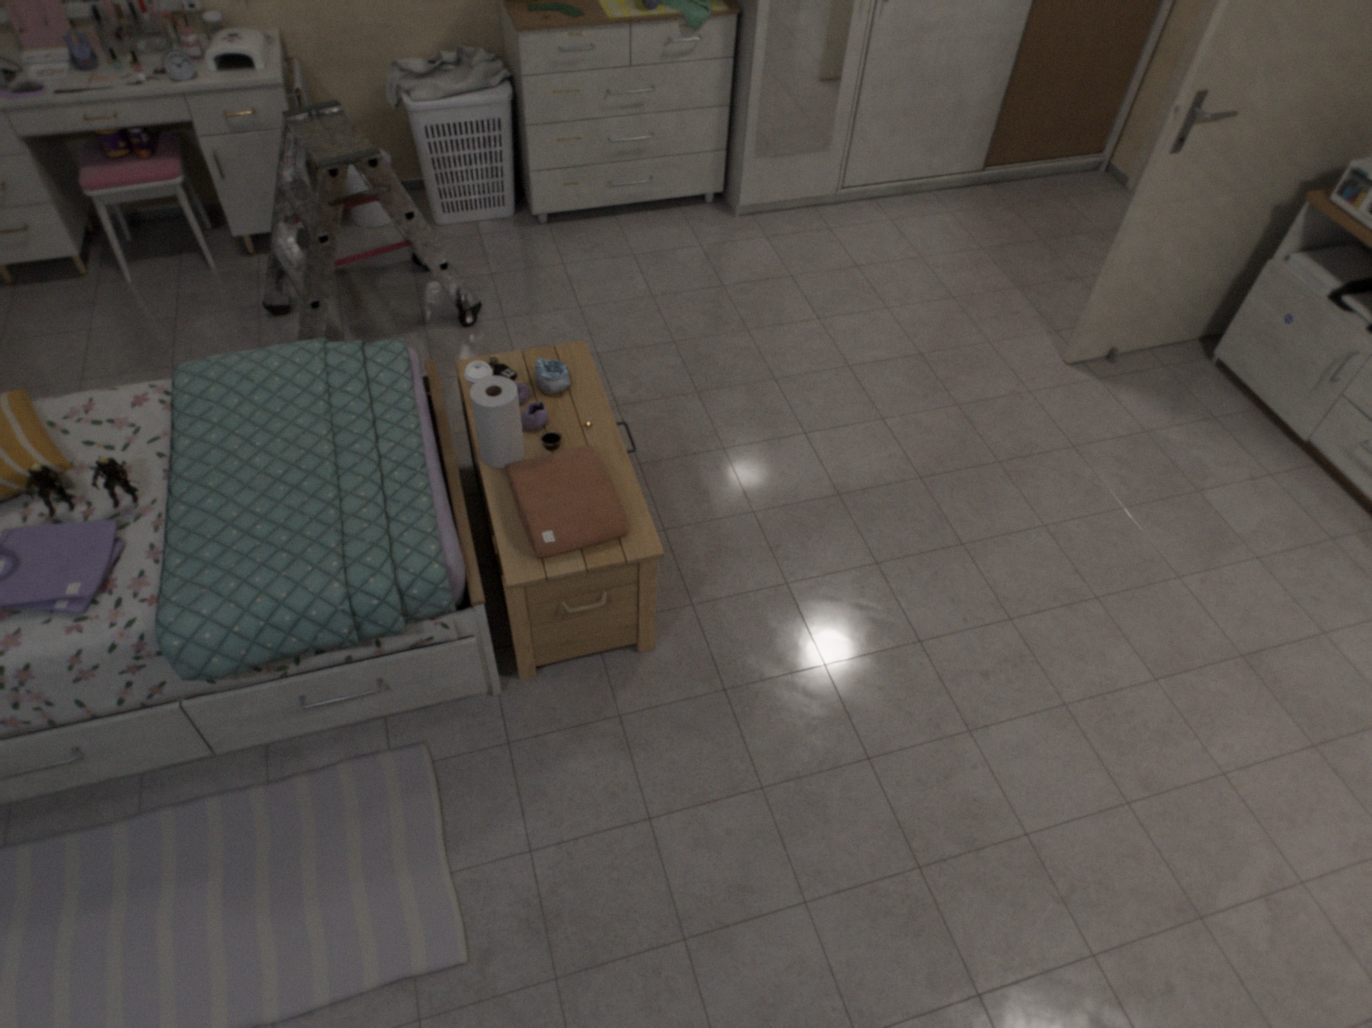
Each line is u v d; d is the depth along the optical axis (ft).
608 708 8.730
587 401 9.260
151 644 6.974
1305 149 10.775
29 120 11.011
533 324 12.447
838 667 9.128
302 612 6.951
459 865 7.718
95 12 11.213
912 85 13.572
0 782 7.470
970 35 13.256
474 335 12.246
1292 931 7.639
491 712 8.653
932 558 10.082
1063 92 14.539
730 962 7.309
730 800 8.186
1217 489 10.947
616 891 7.632
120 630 6.900
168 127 12.869
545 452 8.772
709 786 8.263
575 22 11.913
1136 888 7.821
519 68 12.248
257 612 6.887
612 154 13.429
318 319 11.225
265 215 12.669
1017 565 10.066
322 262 10.772
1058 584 9.918
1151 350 12.631
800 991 7.192
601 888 7.643
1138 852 8.026
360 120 13.552
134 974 7.056
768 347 12.332
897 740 8.635
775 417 11.446
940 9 12.838
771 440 11.179
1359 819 8.306
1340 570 10.208
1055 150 15.324
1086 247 14.237
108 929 7.258
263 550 7.284
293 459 7.954
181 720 7.566
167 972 7.075
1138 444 11.398
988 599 9.750
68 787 7.781
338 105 10.969
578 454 8.506
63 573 7.089
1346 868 8.006
